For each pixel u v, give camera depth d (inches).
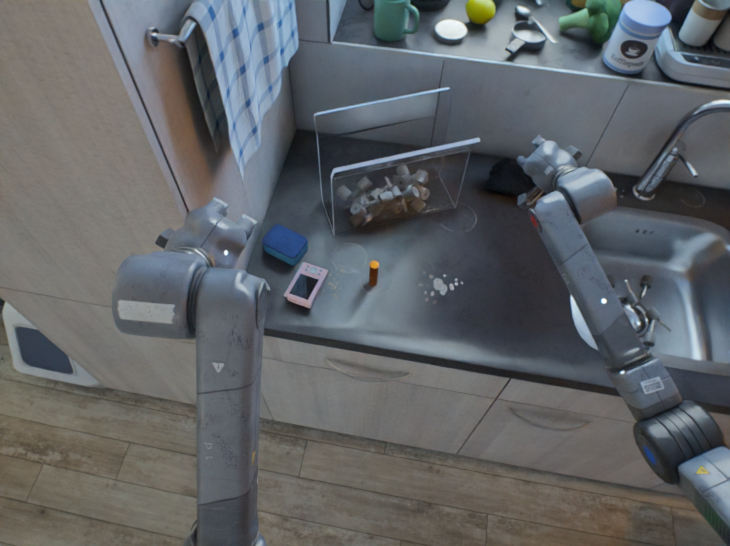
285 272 45.61
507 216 49.02
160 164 27.99
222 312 19.11
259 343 20.90
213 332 19.39
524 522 67.86
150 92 25.72
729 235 47.91
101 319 48.69
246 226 26.59
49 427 74.11
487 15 45.75
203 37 28.98
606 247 53.19
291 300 43.25
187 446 72.89
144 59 24.70
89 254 38.05
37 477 70.50
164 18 25.84
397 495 69.62
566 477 70.87
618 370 33.91
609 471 59.59
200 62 29.02
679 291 52.34
